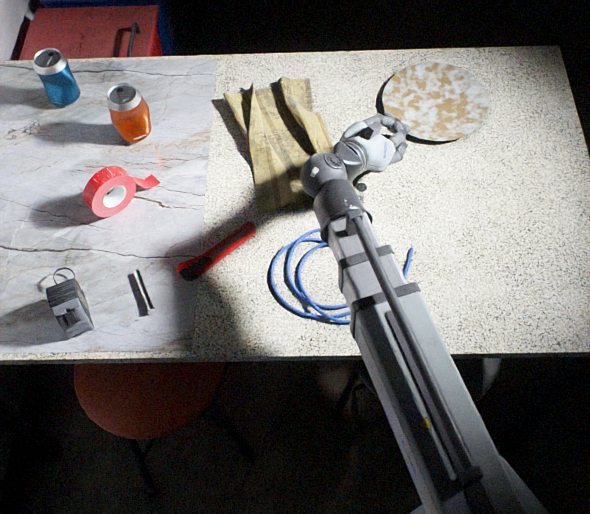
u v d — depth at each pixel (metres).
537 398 1.437
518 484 0.934
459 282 1.173
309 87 1.414
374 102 1.389
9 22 1.735
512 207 1.247
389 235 1.226
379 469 1.743
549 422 1.787
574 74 2.409
